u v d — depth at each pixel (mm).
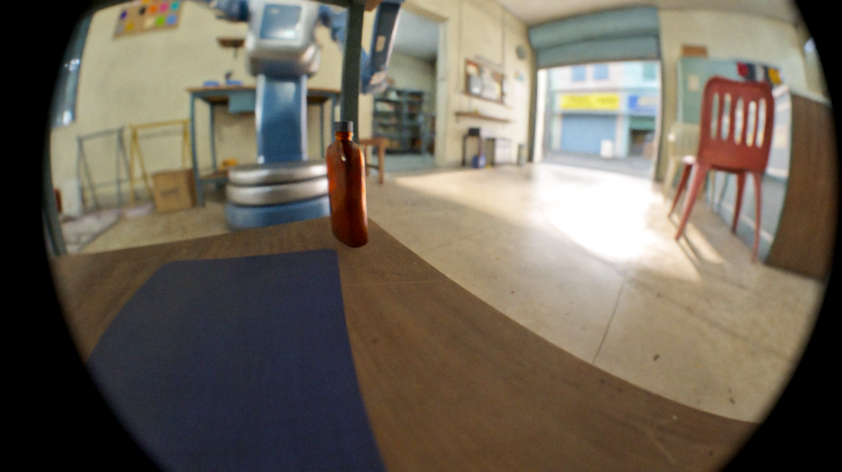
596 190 1934
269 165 867
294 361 136
